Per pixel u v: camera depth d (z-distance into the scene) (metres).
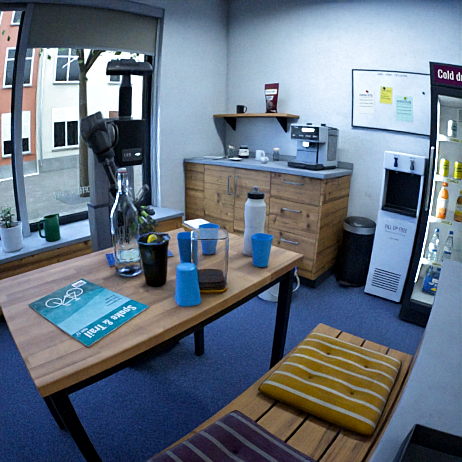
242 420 0.686
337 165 2.584
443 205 1.621
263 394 0.829
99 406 1.193
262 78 2.878
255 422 0.696
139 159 1.368
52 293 0.773
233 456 0.571
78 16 1.822
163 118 2.702
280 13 2.518
